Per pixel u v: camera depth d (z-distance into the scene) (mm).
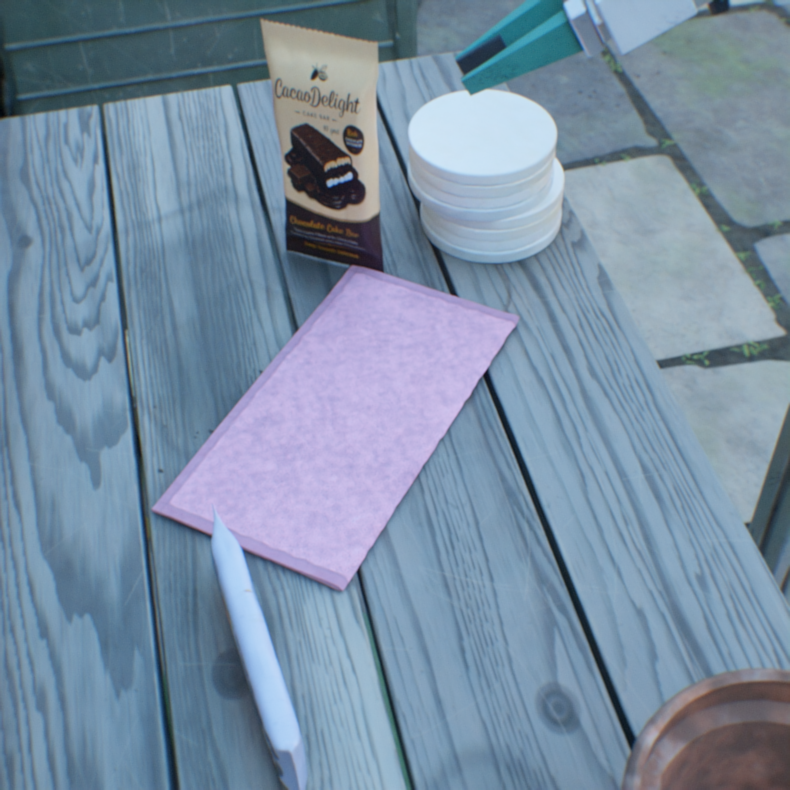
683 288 2065
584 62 2572
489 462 700
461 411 729
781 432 875
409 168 821
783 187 2253
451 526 669
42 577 653
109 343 778
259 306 799
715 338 1979
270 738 527
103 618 633
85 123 954
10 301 809
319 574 642
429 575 647
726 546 655
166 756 581
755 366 1933
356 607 634
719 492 681
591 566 648
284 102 731
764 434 1832
